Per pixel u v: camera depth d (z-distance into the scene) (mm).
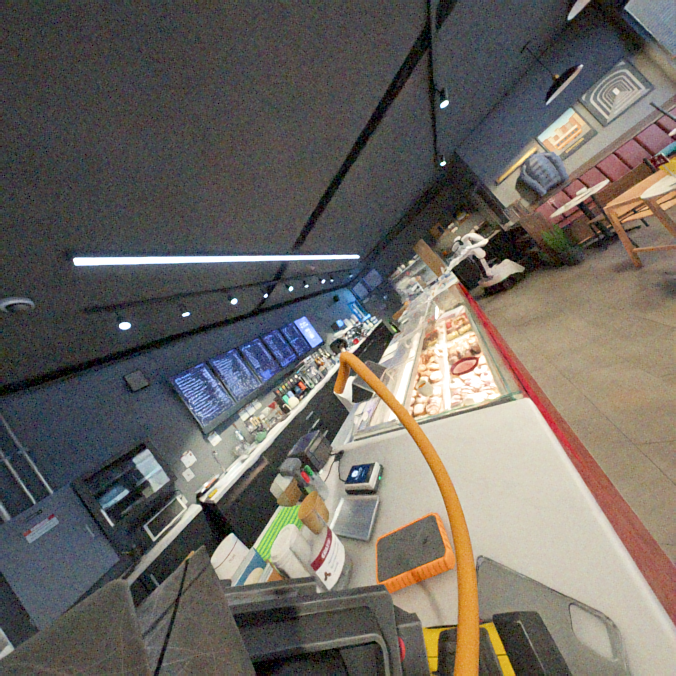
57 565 1374
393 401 83
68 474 1650
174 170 1133
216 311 2722
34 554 1346
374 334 5226
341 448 974
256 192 1605
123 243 1268
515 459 417
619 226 1770
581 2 1246
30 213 911
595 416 1097
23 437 1613
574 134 2921
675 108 2468
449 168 4241
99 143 877
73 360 1778
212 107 1022
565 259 2692
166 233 1397
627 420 994
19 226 921
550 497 333
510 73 2695
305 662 79
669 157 2392
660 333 1230
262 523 1721
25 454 1553
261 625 93
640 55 2492
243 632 90
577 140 2926
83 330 1595
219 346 3087
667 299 1383
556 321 1969
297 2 921
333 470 856
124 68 768
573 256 2622
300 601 101
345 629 89
